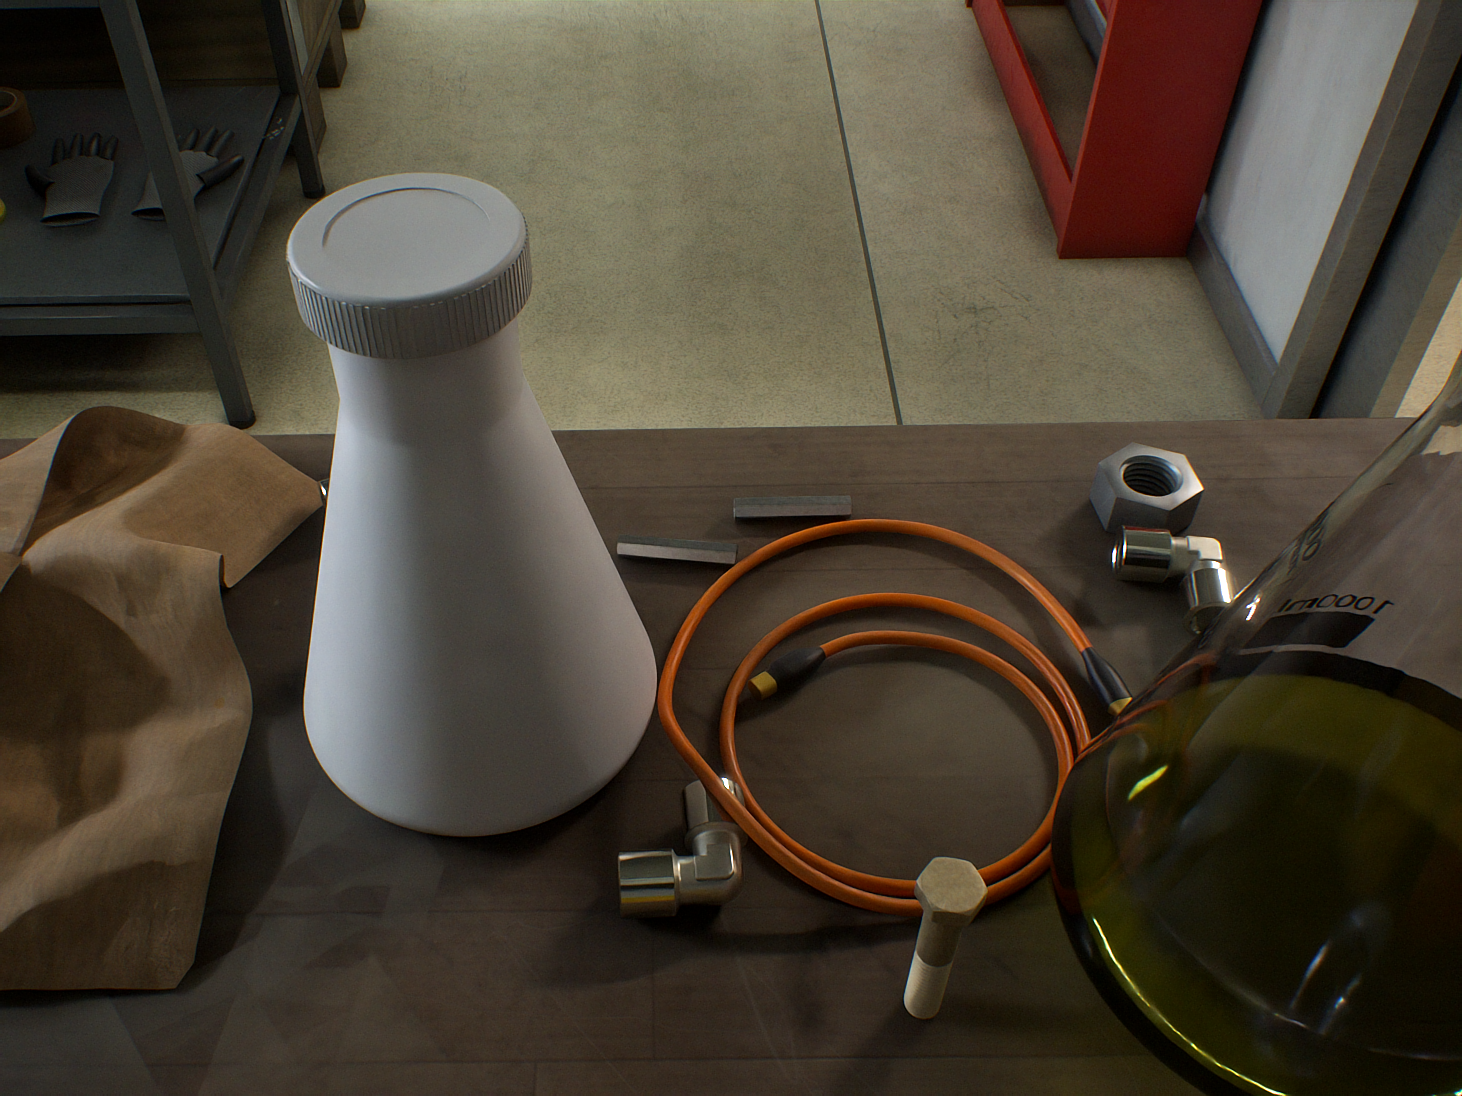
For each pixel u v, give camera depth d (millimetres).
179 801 387
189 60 2305
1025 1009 351
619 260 2187
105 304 2129
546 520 346
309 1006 355
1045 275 2137
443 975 360
